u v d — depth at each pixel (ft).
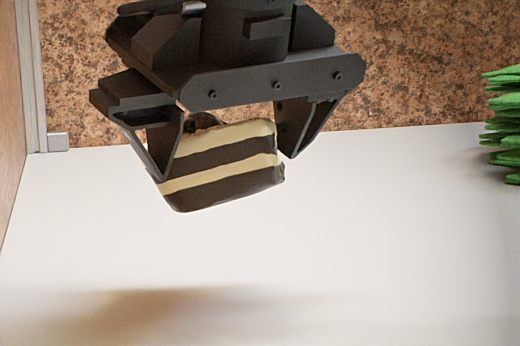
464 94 4.713
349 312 2.786
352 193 3.807
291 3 2.583
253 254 3.257
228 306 2.875
